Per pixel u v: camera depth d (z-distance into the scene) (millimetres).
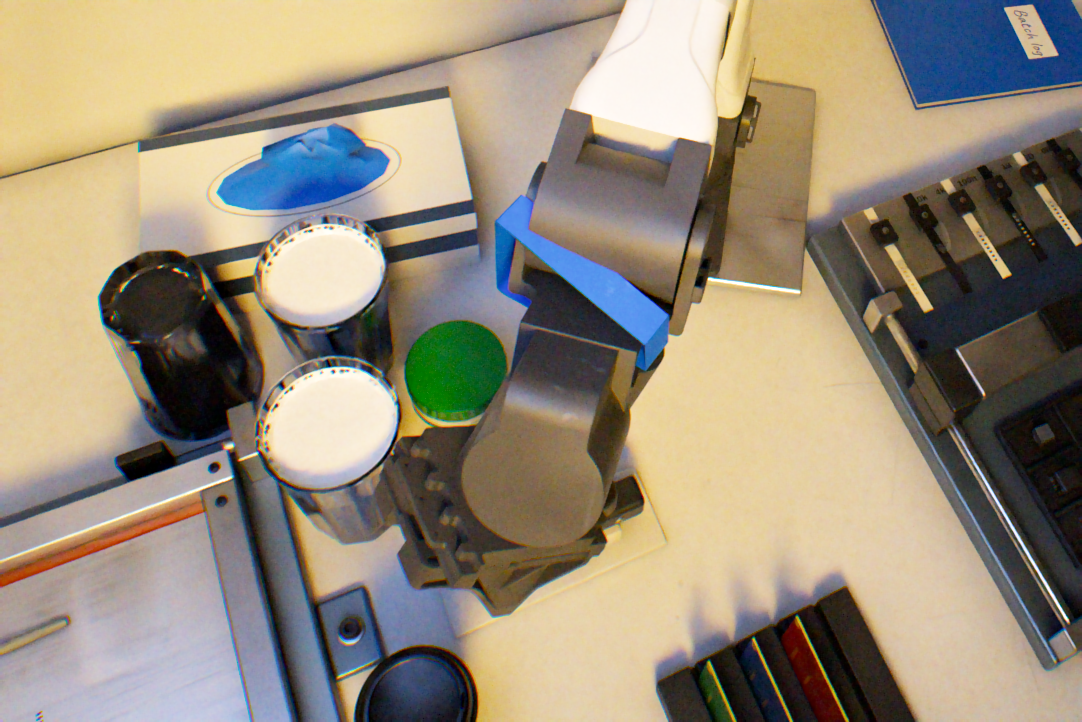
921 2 1150
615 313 475
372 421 675
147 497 683
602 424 453
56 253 826
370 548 738
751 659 692
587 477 434
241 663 634
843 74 1084
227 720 628
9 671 621
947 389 796
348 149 816
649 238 481
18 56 788
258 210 803
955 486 813
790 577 777
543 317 476
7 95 808
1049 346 832
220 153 826
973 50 1120
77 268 822
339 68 962
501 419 430
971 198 966
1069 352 833
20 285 805
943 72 1095
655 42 520
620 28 524
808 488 821
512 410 429
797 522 803
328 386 684
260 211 803
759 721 696
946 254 924
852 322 896
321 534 738
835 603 752
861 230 926
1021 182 986
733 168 981
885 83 1086
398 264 851
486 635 717
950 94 1078
